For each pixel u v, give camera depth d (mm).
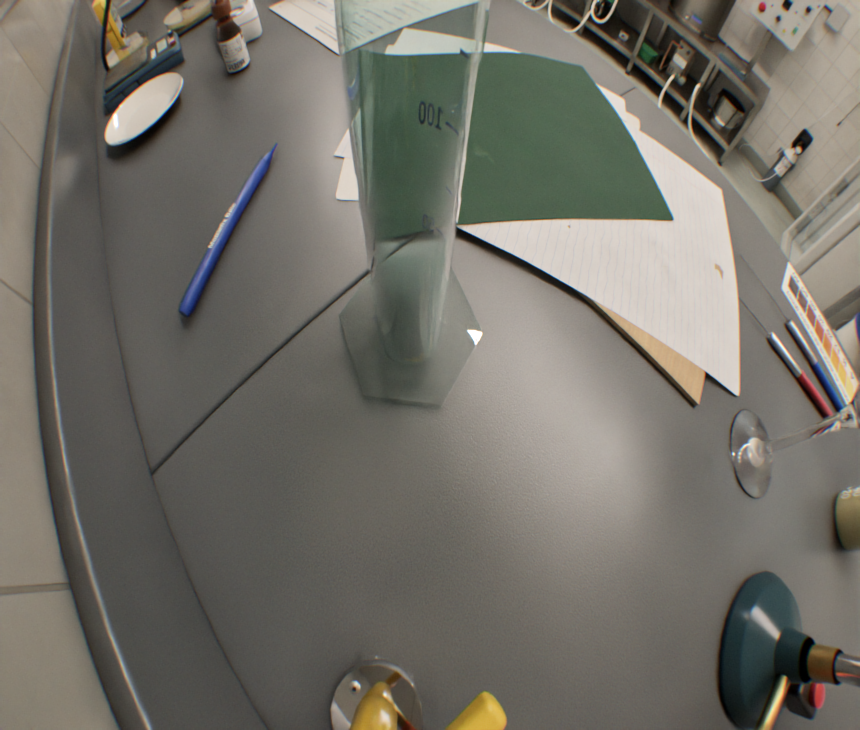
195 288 193
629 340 209
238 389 185
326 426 181
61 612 74
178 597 128
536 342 204
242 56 287
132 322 195
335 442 179
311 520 164
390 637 148
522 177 243
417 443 181
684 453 184
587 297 214
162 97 284
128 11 428
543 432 186
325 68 297
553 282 220
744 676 122
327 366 193
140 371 184
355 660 143
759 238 264
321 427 181
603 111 289
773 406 199
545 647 148
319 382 189
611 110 293
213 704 105
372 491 172
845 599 142
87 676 70
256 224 225
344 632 147
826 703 116
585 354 204
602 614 153
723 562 160
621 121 288
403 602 154
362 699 129
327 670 140
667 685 137
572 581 159
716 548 164
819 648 96
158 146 259
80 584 82
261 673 135
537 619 153
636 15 2040
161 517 150
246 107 275
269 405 183
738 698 121
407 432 183
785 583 152
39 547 77
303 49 313
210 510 161
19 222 126
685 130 1858
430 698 138
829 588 147
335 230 225
